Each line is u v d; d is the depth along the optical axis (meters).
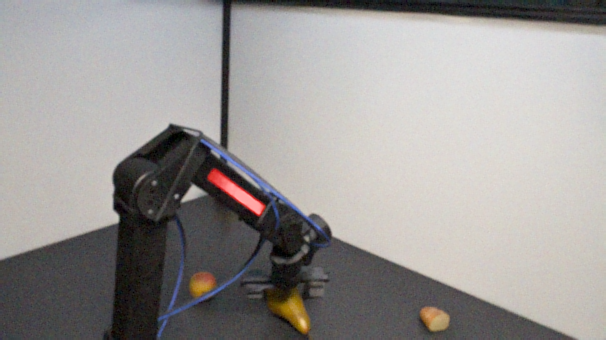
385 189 1.137
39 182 1.052
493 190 0.960
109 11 1.075
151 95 1.234
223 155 0.518
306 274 0.848
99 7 1.053
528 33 0.851
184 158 0.522
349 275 1.087
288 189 1.359
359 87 1.121
